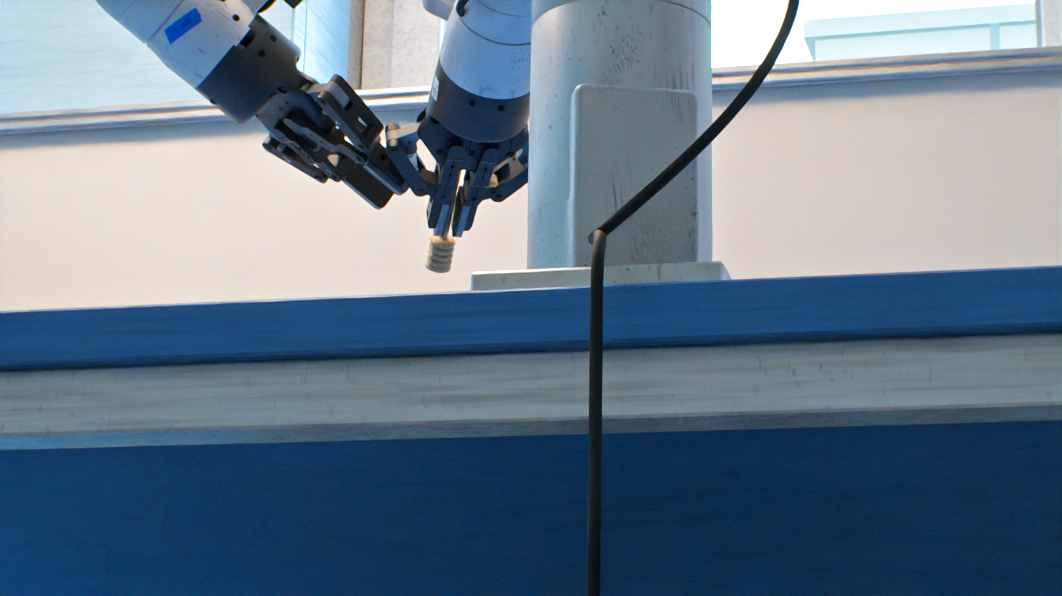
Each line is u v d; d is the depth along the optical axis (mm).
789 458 1296
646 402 1045
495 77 1610
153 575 1790
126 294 2456
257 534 1588
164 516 1525
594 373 1011
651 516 1487
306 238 2425
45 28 2758
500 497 1431
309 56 2718
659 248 1088
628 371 1051
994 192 2269
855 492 1392
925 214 2279
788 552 1618
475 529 1549
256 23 1710
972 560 1638
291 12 2677
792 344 1037
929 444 1252
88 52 2733
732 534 1549
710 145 1136
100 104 2710
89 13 2747
